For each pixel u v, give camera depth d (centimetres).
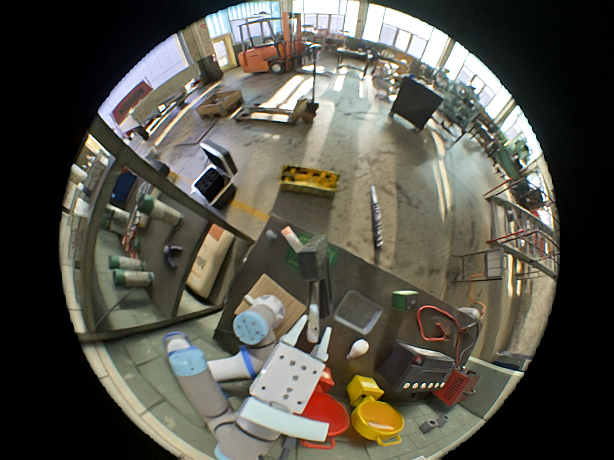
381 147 172.3
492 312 123.4
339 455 11.8
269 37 207.9
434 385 30.2
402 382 32.2
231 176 131.8
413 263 142.5
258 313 35.5
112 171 8.1
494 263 76.9
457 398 21.0
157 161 138.3
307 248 23.5
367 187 158.2
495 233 133.3
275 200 153.6
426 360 33.6
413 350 41.1
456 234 150.1
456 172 173.7
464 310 113.8
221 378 24.8
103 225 27.5
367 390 36.5
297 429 6.8
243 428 7.7
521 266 113.7
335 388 46.8
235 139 173.6
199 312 59.4
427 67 169.7
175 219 42.5
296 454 11.6
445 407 26.8
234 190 150.3
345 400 45.2
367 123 183.1
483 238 150.6
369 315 53.5
